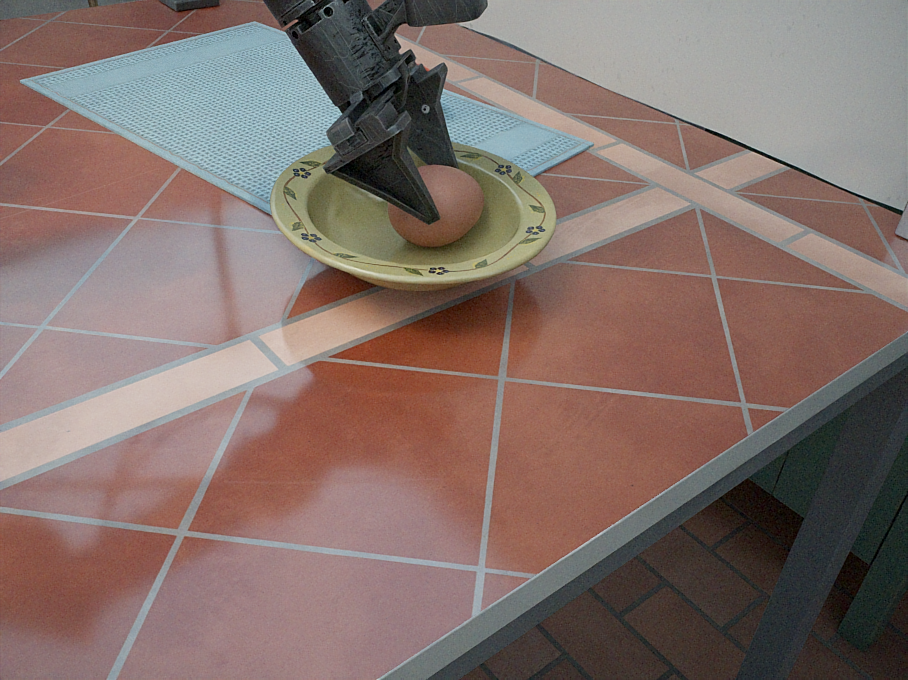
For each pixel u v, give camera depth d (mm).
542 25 1007
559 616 1423
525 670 1340
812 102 779
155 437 480
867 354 576
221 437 482
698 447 495
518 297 611
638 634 1403
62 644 374
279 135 806
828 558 869
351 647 380
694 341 578
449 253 637
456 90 929
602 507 454
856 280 652
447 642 393
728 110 853
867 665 1377
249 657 374
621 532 457
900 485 1237
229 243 651
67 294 586
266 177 735
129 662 369
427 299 603
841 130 764
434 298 605
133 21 1064
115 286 597
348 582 408
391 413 505
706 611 1445
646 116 896
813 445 1335
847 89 748
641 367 553
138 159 757
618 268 649
